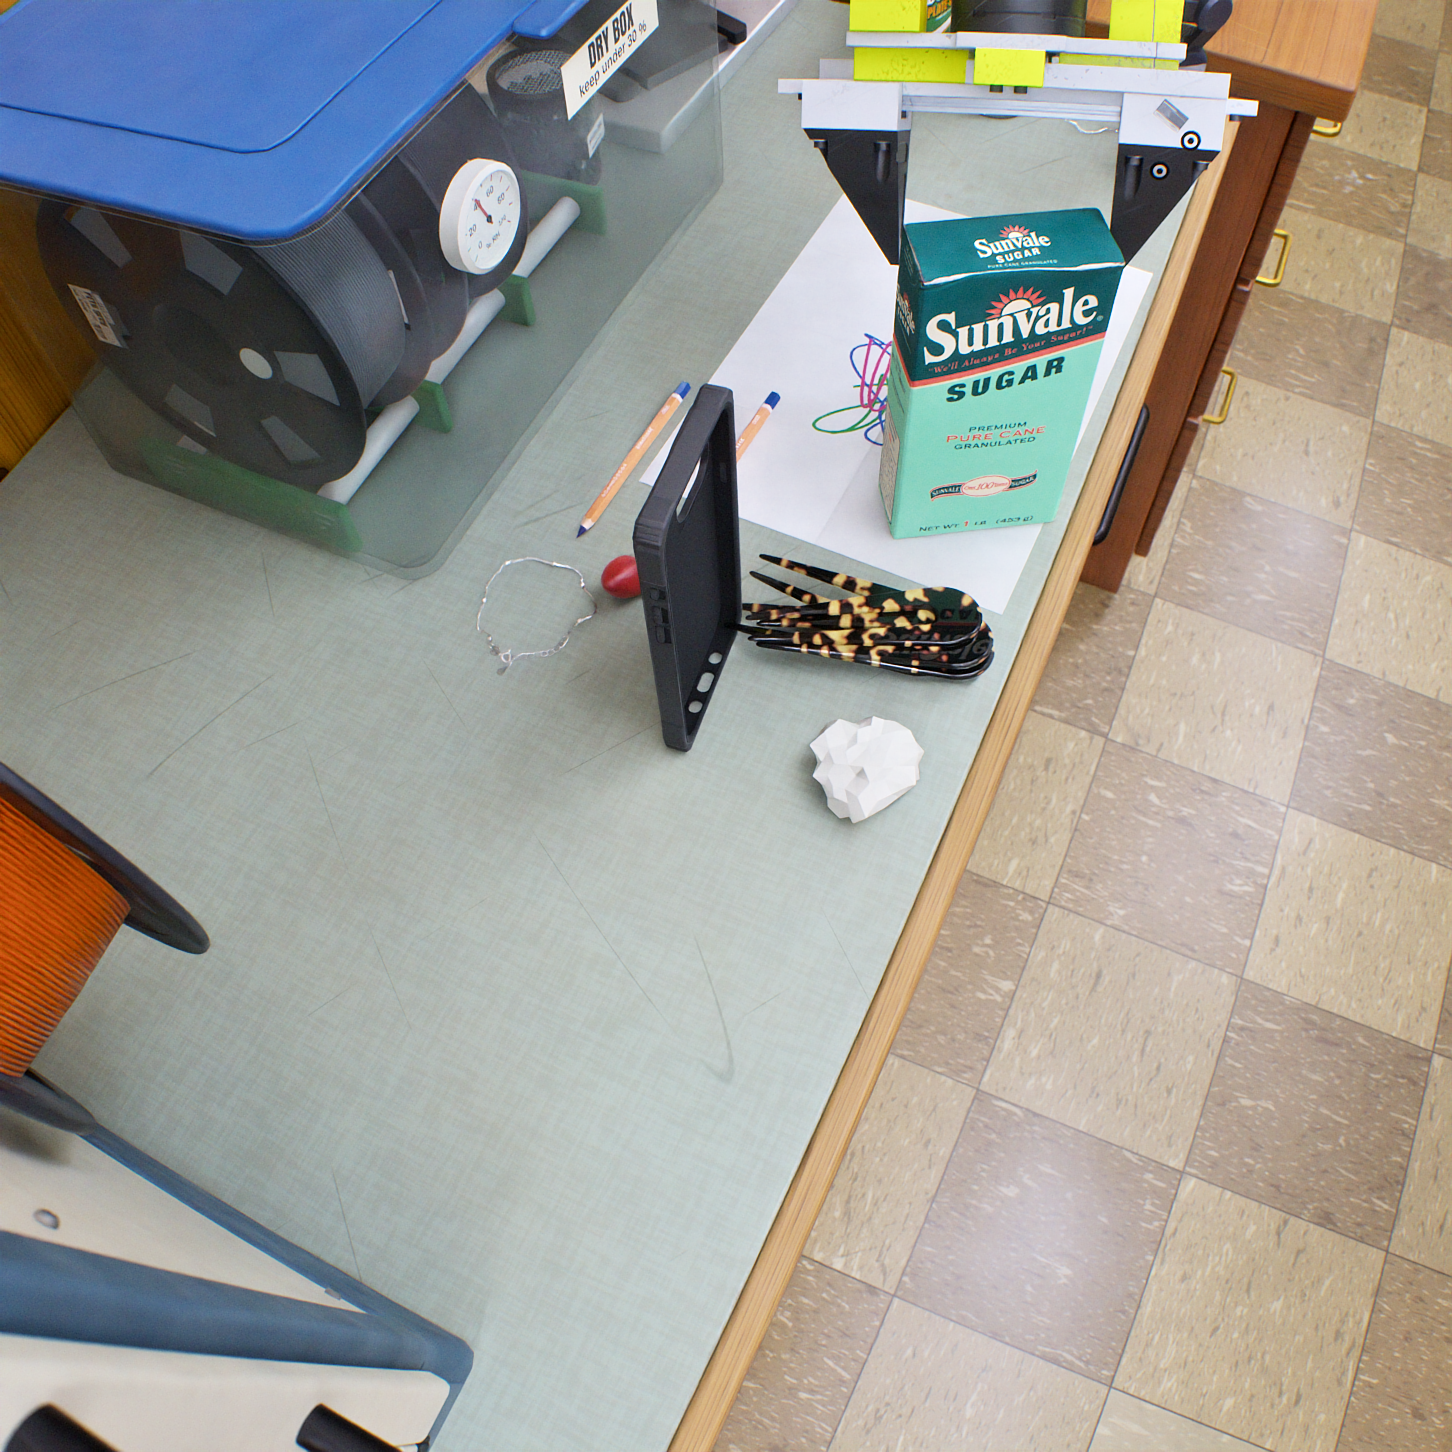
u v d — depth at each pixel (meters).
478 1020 0.526
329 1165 0.497
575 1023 0.524
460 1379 0.432
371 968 0.540
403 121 0.457
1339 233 1.876
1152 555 1.563
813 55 0.877
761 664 0.609
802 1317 1.139
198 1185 0.494
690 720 0.590
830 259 0.755
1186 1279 1.132
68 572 0.663
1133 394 0.688
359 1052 0.521
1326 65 0.875
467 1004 0.530
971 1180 1.196
